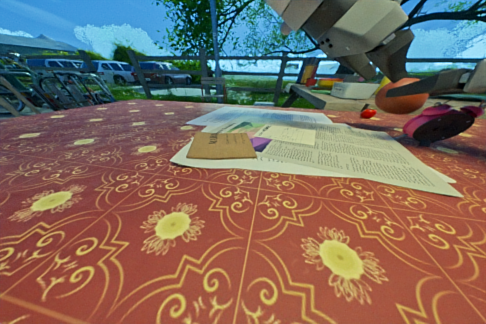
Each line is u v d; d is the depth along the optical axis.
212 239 0.087
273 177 0.143
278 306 0.062
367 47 0.154
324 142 0.220
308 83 1.236
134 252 0.080
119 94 4.374
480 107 0.183
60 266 0.073
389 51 0.149
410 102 0.220
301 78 1.660
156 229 0.092
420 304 0.064
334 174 0.149
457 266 0.078
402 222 0.101
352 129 0.277
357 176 0.146
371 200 0.119
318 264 0.077
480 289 0.069
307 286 0.069
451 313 0.062
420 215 0.106
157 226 0.094
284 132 0.253
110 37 40.286
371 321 0.059
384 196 0.123
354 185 0.135
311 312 0.061
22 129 0.242
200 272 0.073
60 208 0.105
